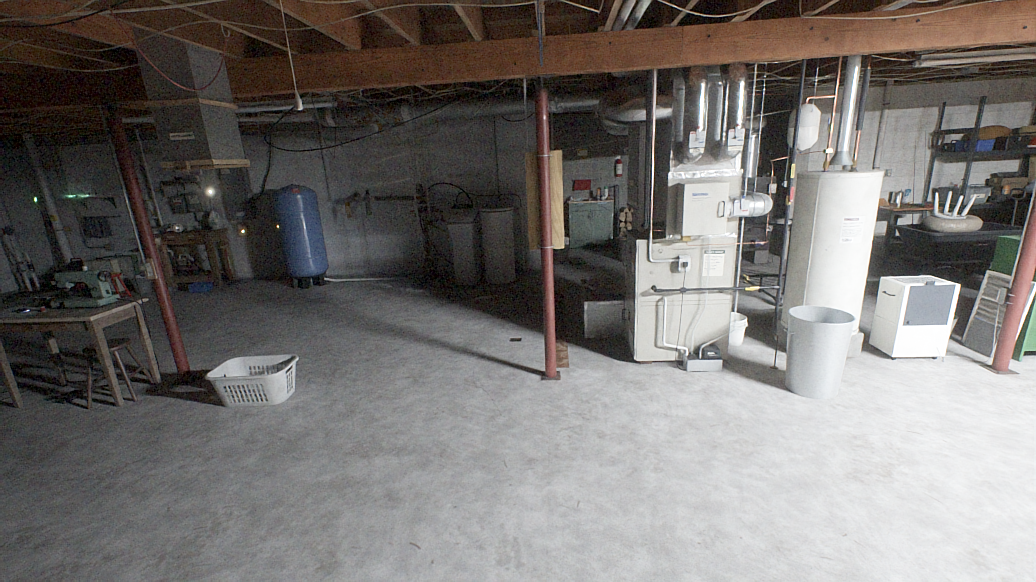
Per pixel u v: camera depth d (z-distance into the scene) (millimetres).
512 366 3876
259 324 5301
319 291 6609
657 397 3263
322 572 1988
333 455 2797
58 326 3378
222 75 3037
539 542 2083
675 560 1955
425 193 7059
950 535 2008
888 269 6192
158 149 7157
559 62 2975
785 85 6206
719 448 2671
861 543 1991
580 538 2093
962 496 2222
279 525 2266
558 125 8534
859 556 1929
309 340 4717
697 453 2638
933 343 3537
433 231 7209
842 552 1952
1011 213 6606
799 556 1944
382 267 7422
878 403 3045
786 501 2247
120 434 3155
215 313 5816
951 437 2662
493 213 6201
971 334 3758
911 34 2796
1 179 7470
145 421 3307
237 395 3614
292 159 7052
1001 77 6216
